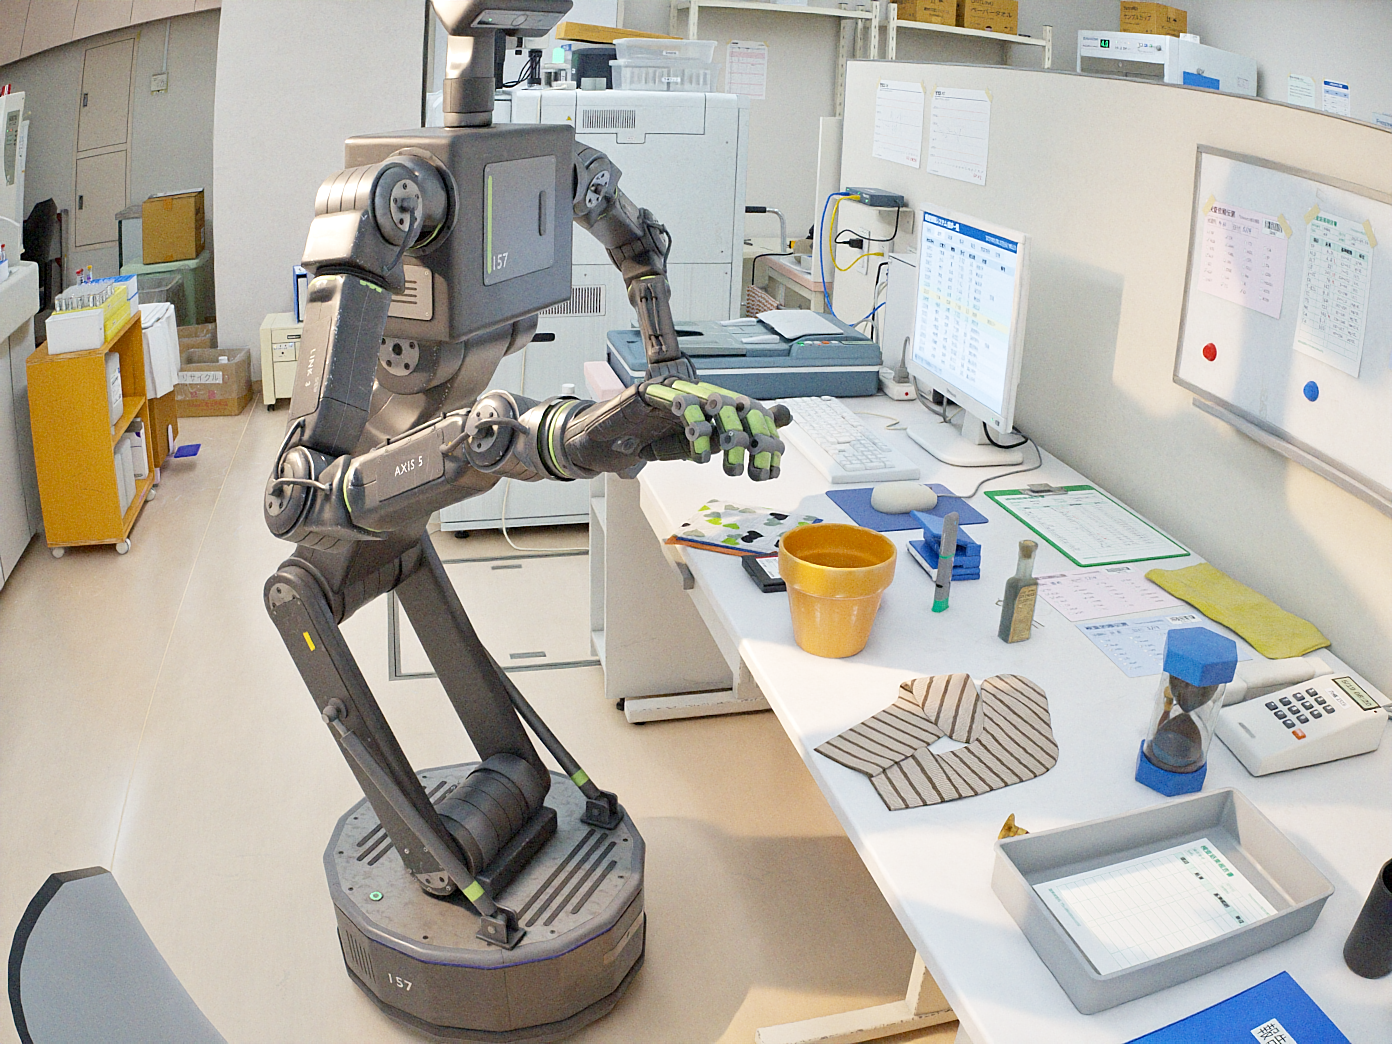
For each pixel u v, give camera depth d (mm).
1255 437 1524
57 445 3029
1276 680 1251
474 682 1774
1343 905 921
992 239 1932
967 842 1057
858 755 1190
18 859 1834
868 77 2922
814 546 1448
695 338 2435
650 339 1726
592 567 2706
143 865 1928
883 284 2758
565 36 3520
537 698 2656
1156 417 1865
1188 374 1746
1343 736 1150
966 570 1611
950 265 2097
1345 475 1388
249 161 4513
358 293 1112
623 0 4923
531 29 1297
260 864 1998
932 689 1297
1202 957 843
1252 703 1228
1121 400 1965
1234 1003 787
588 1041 1673
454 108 1296
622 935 1662
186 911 1831
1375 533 1355
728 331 2525
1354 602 1403
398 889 1627
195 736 2378
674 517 1792
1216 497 1717
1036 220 2191
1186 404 1779
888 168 2859
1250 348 1584
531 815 1753
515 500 3451
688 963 1862
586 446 833
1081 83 1965
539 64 3236
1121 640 1455
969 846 1051
